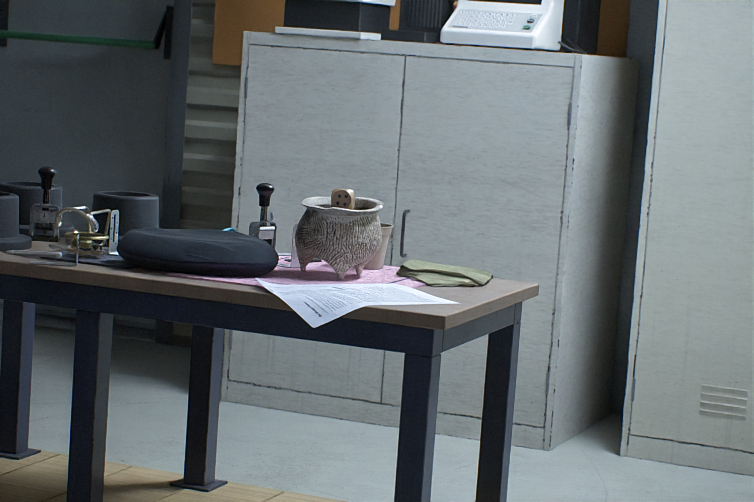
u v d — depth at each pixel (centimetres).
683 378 471.7
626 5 534.5
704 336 468.7
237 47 583.7
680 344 471.3
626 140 519.6
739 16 458.9
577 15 504.2
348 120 493.7
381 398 497.2
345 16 493.1
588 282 497.4
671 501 433.7
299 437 475.0
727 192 463.6
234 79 588.1
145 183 620.1
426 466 303.8
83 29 624.6
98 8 621.7
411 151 487.4
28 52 633.7
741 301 464.4
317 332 307.7
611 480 451.1
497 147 478.1
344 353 499.5
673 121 467.4
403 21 523.8
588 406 512.0
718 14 460.9
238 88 587.8
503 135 477.2
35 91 633.8
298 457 452.1
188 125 594.4
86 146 627.8
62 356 566.9
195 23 590.6
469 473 447.9
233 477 426.9
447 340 307.2
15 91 636.9
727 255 464.8
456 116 481.8
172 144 594.6
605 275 513.9
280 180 502.8
